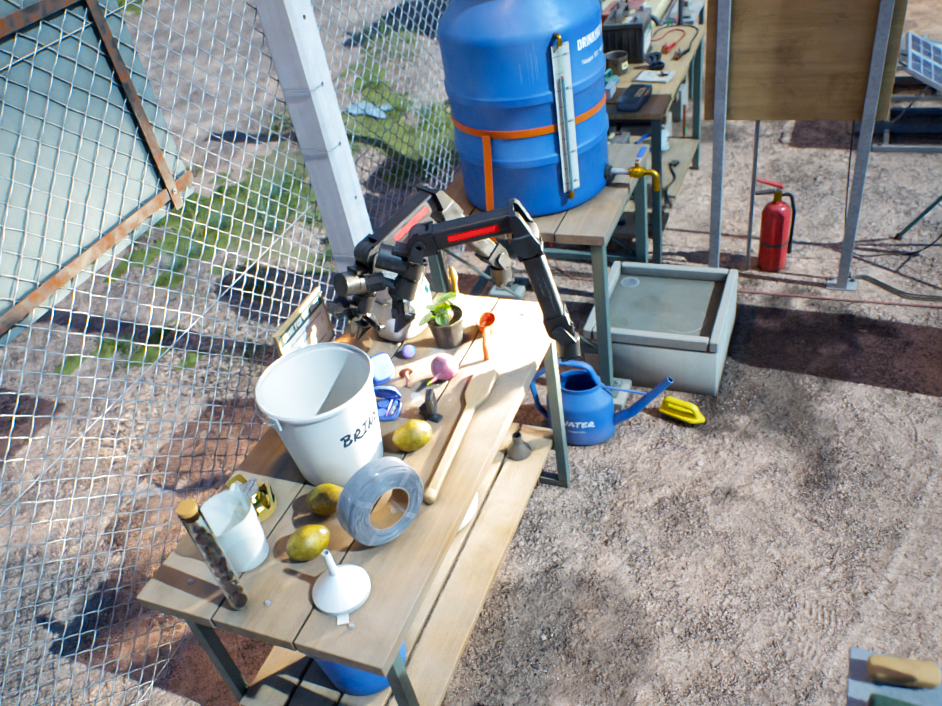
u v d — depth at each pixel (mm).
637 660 2215
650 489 2666
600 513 2624
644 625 2292
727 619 2264
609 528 2572
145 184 2082
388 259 1959
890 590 2249
